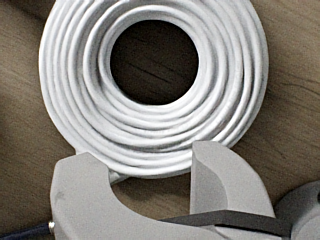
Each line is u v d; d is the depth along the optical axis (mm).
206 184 244
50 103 392
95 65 391
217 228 199
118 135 396
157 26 436
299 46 438
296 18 434
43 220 468
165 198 463
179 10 381
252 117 397
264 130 451
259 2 432
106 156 399
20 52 442
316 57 439
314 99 445
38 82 446
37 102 449
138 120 395
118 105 396
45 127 453
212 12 380
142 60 442
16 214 468
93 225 200
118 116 393
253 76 389
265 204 211
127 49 440
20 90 448
